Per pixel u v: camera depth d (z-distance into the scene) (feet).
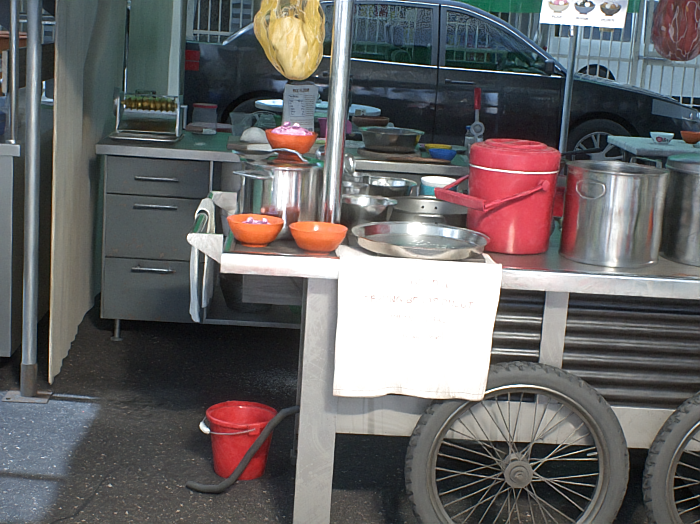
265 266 9.768
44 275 16.340
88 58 17.327
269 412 12.496
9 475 11.935
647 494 10.354
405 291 9.816
